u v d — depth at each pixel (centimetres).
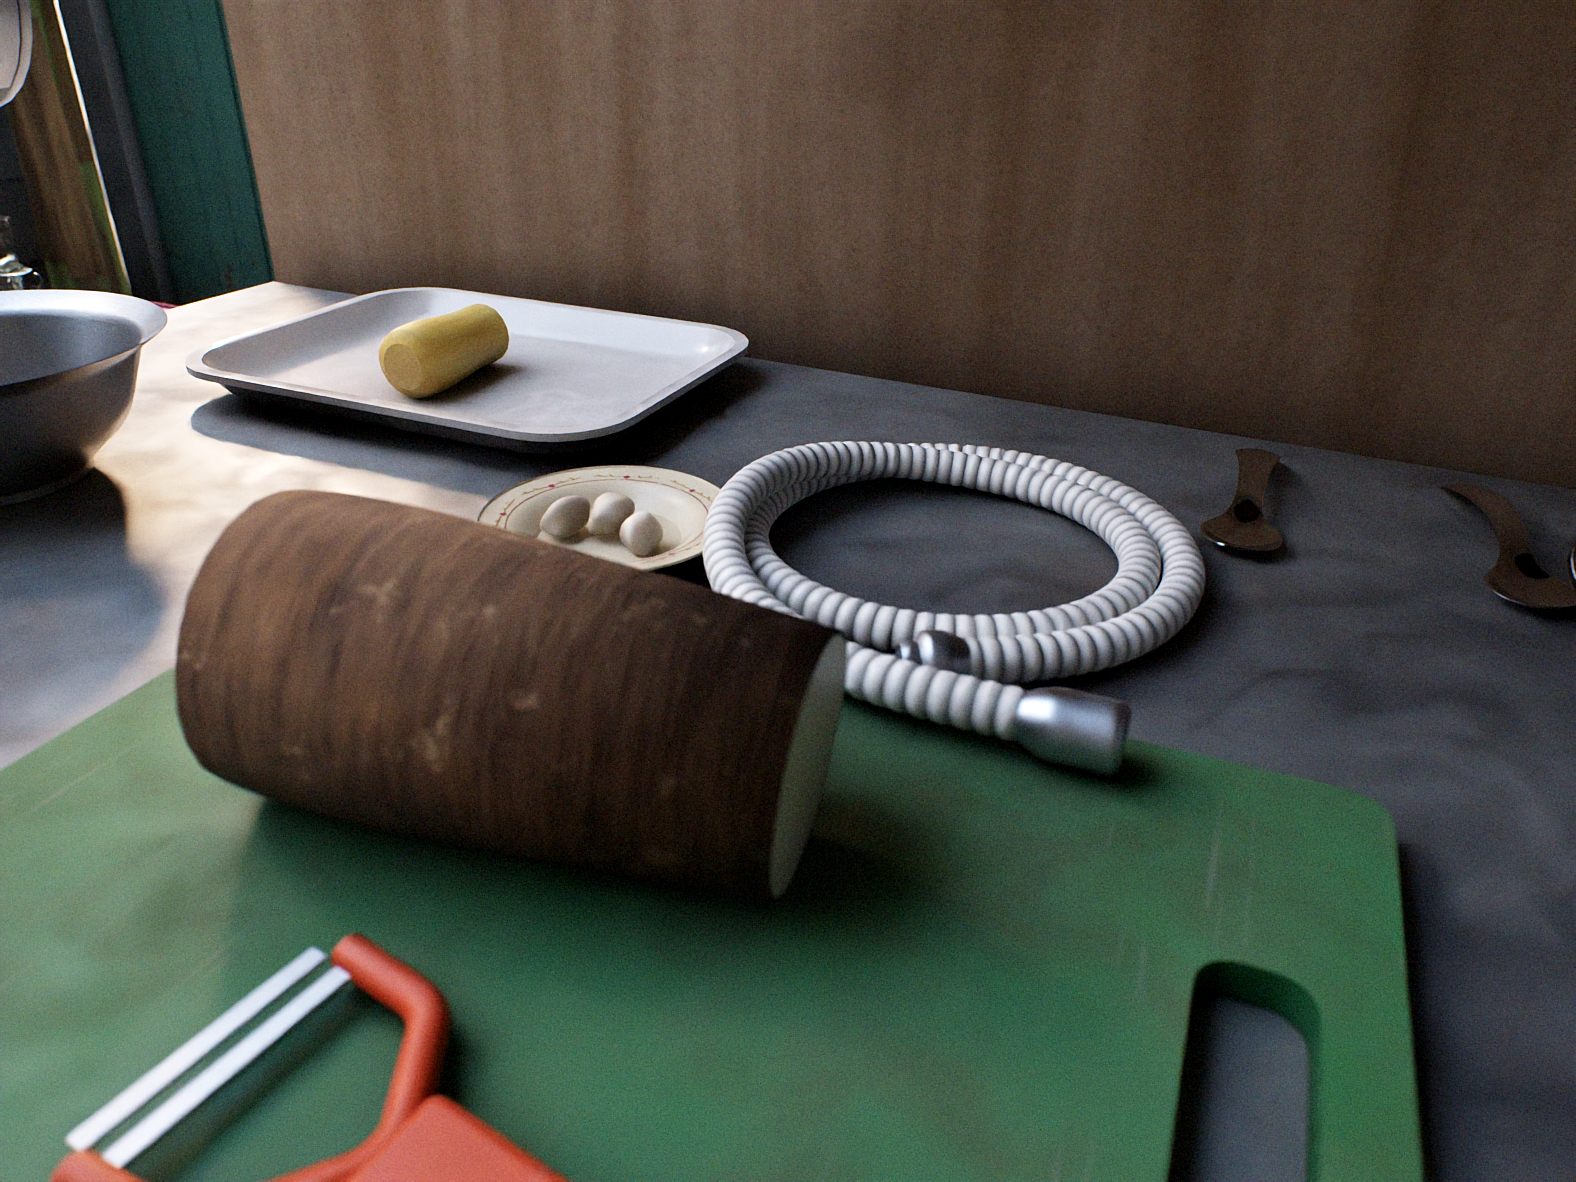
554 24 69.7
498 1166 20.4
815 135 65.6
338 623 26.6
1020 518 50.9
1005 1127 22.7
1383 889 28.8
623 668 25.7
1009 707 32.7
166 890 28.1
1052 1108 23.1
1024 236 62.9
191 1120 22.5
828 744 30.2
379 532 28.1
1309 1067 25.4
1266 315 59.3
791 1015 25.0
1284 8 53.4
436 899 28.0
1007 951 26.8
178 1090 23.1
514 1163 20.4
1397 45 52.2
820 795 30.7
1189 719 37.3
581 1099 23.1
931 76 61.5
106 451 56.1
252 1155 21.9
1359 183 55.1
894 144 63.9
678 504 49.3
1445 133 52.8
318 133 81.0
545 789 25.8
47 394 47.2
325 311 70.8
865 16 61.6
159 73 340.8
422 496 51.9
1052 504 50.6
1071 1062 24.1
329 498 29.6
